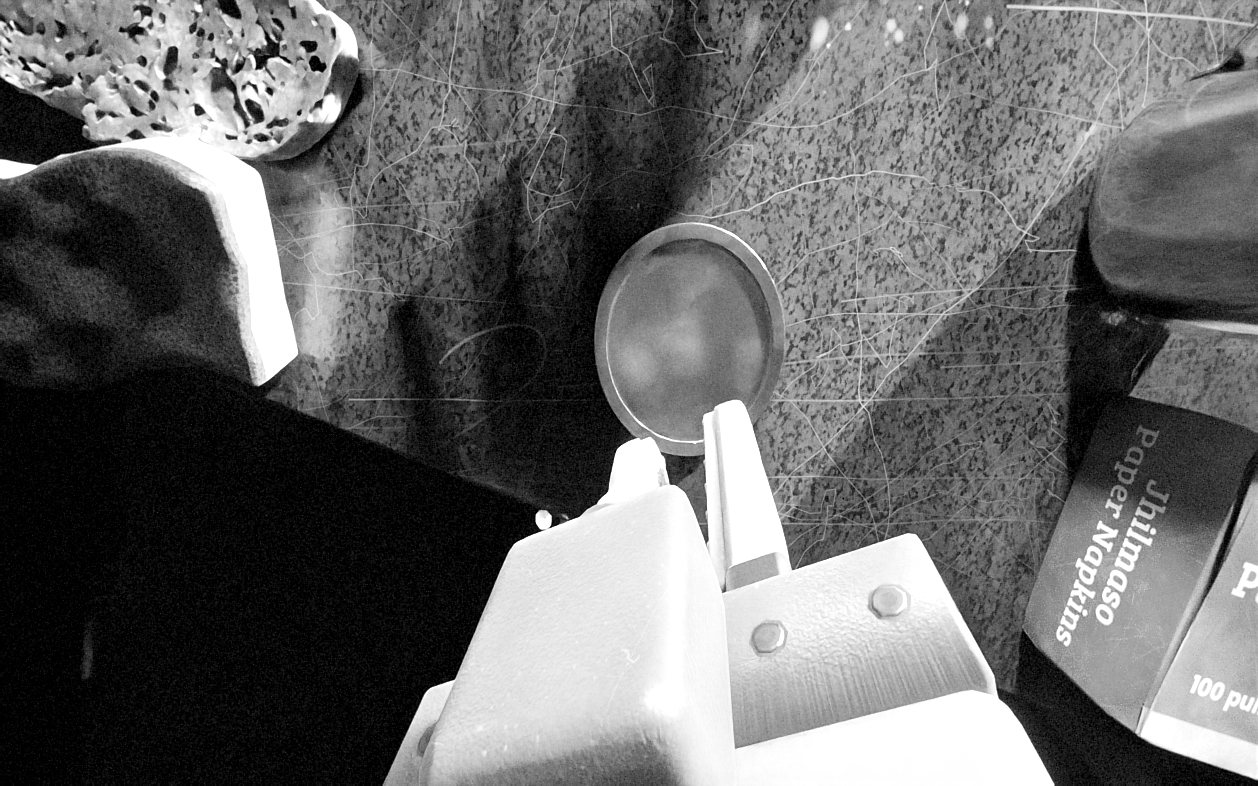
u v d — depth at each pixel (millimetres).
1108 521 218
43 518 1285
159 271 180
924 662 53
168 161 167
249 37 188
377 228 214
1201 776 1502
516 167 211
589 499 235
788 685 57
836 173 215
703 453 210
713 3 204
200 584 1327
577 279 219
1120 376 232
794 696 56
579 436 230
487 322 221
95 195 168
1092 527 224
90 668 1351
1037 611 242
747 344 204
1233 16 210
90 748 1393
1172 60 212
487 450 230
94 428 1253
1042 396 233
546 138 210
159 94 189
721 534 95
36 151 206
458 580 1344
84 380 196
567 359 224
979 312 226
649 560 53
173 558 1314
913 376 230
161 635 1347
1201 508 187
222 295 184
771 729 54
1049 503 241
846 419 232
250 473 1285
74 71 187
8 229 174
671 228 196
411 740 75
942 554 244
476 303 220
